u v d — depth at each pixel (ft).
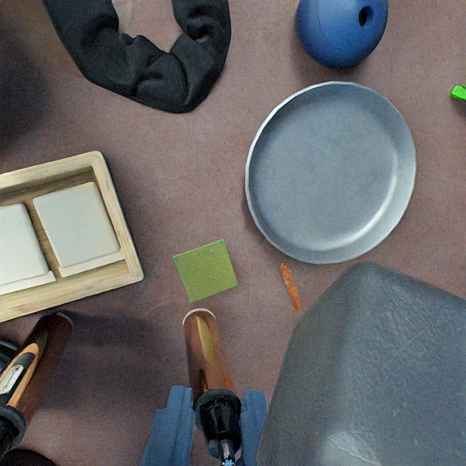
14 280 0.813
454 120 0.977
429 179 1.003
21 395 0.603
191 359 0.751
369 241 0.941
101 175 0.750
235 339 1.004
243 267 0.960
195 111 0.850
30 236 0.799
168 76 0.776
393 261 1.042
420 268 1.064
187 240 0.916
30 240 0.800
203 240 0.923
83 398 0.960
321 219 0.942
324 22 0.730
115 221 0.776
